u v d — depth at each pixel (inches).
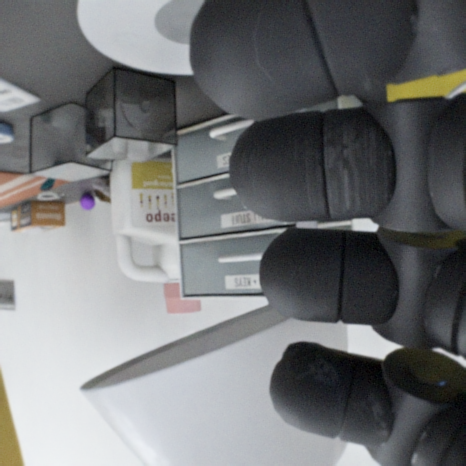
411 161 2.86
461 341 3.20
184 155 25.02
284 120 3.23
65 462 50.24
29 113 19.27
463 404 3.38
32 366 54.67
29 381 55.37
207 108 21.38
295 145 3.09
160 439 8.33
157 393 7.89
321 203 3.19
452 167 2.53
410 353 4.18
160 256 29.85
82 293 46.90
